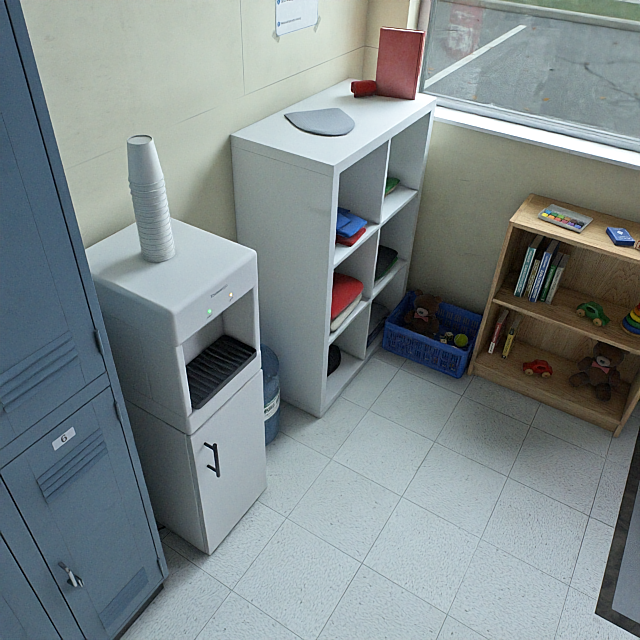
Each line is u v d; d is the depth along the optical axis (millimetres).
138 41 1414
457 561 1931
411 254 2653
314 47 2068
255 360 1668
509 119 2315
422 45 2049
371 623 1763
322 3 2013
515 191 2354
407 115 2039
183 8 1496
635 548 1987
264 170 1840
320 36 2076
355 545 1960
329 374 2532
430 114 2215
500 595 1847
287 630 1737
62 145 1338
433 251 2720
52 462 1143
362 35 2327
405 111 2070
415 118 2092
